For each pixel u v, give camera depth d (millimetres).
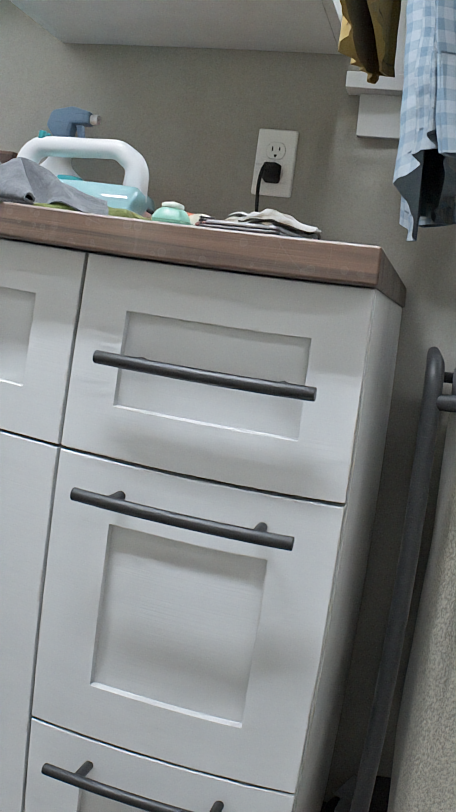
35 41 1449
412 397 1120
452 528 681
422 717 626
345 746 990
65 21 1307
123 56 1390
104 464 610
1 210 666
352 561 717
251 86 1313
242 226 632
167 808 485
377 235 1197
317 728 593
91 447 617
